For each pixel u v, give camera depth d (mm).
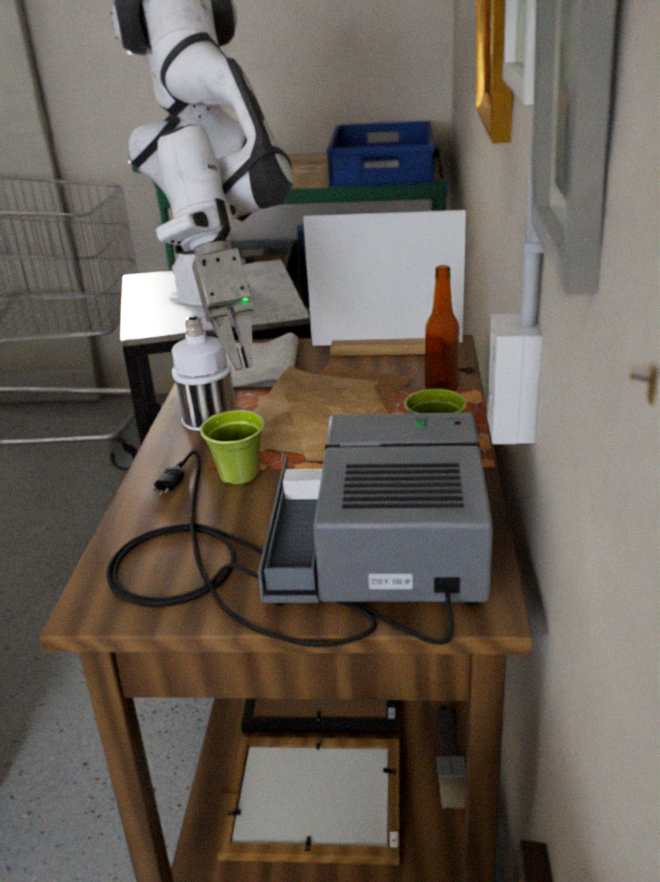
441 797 1449
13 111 2815
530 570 1149
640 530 608
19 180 2932
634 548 625
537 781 1122
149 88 2831
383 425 1155
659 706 571
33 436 3118
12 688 2016
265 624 1003
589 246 715
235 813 1430
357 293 1656
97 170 2973
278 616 1014
